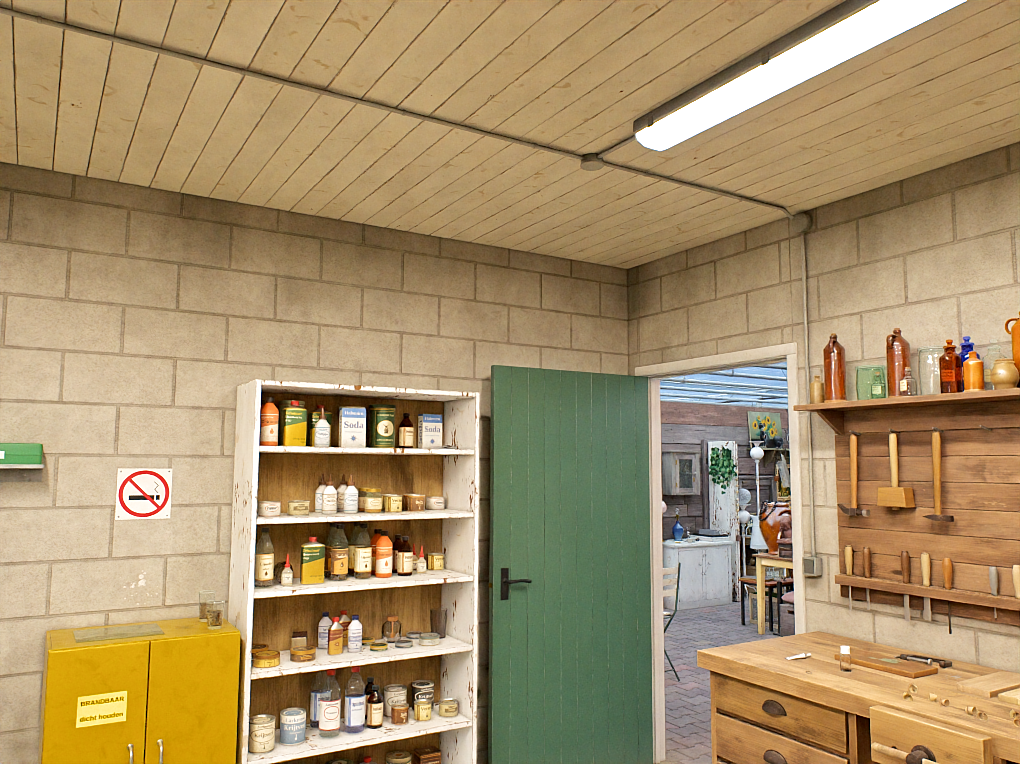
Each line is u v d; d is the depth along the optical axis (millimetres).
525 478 3893
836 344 3190
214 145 2822
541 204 3440
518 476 3873
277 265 3502
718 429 9952
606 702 4022
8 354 2947
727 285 3890
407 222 3705
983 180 2857
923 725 2142
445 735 3653
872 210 3231
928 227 3022
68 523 3003
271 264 3488
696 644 7023
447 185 3213
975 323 2850
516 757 3737
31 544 2935
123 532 3098
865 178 3113
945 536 2877
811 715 2579
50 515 2974
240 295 3408
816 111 2530
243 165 3009
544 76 2311
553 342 4245
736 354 3795
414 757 3601
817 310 3433
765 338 3669
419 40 2119
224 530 3292
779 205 3439
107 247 3153
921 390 3009
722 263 3927
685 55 2190
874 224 3220
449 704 3490
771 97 2436
